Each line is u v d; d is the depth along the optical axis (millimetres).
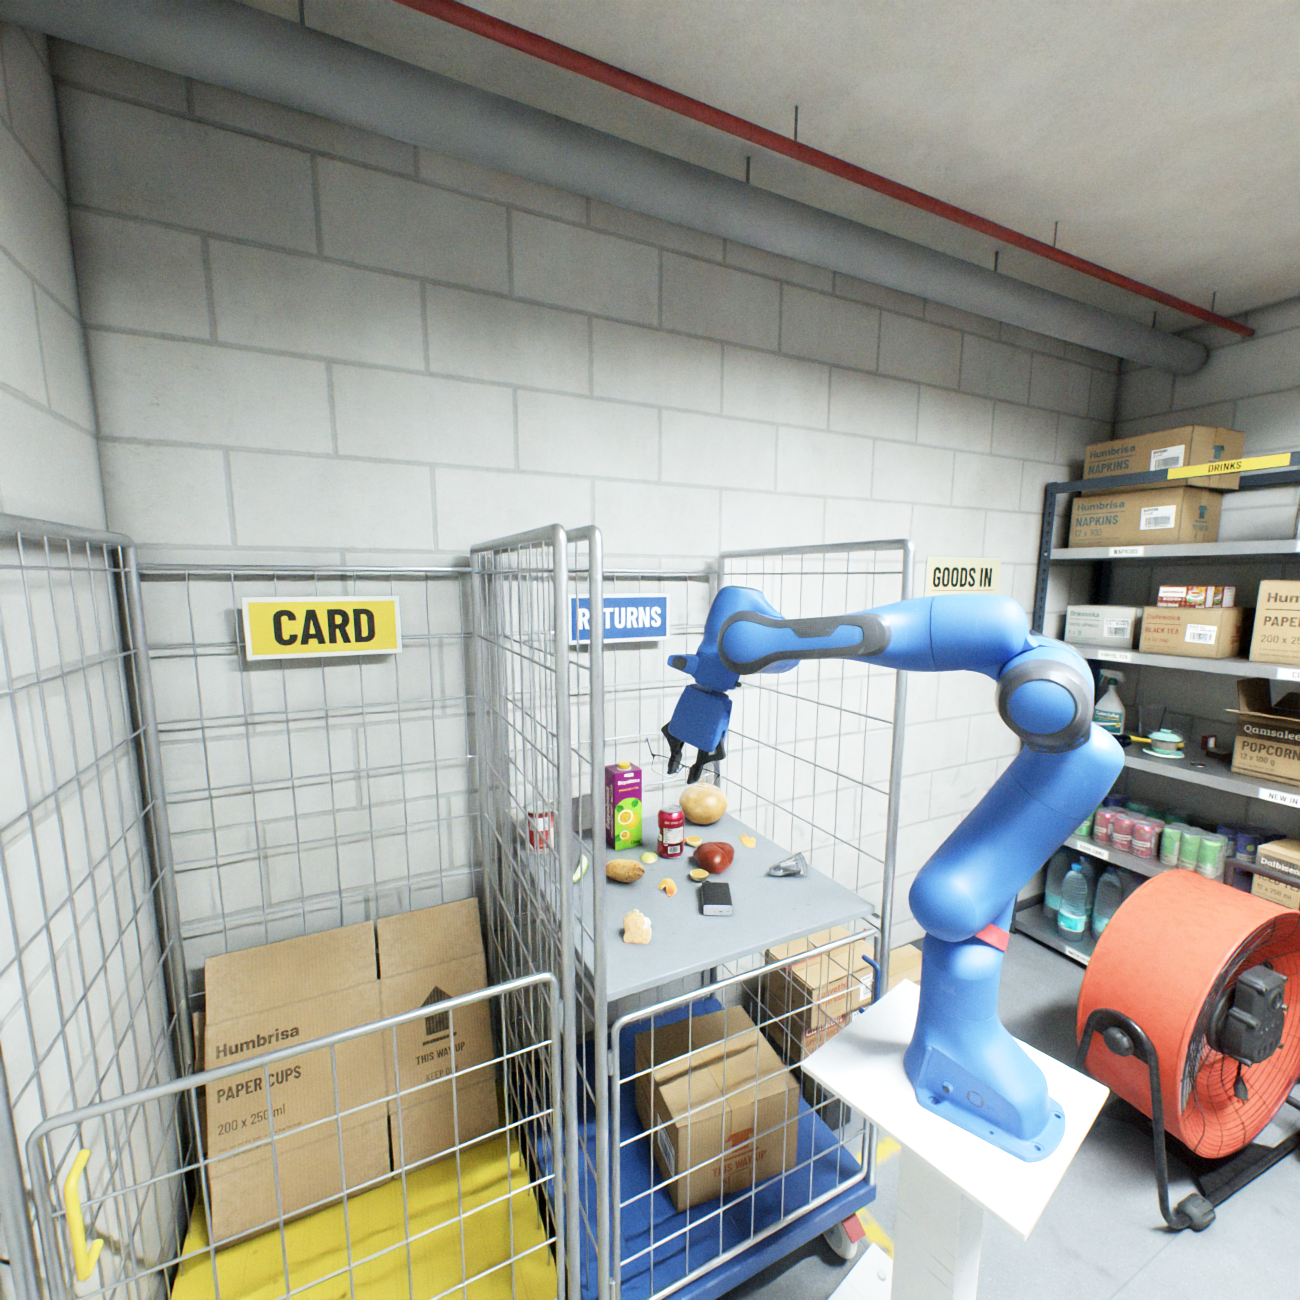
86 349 1115
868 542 1235
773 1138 1350
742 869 1427
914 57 1121
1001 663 817
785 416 1825
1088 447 2355
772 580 1882
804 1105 1548
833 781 2112
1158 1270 1360
